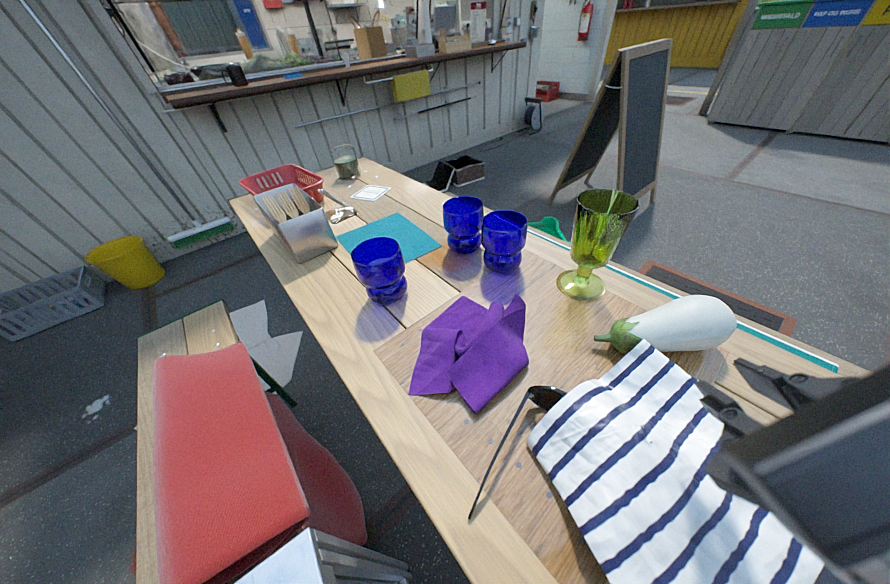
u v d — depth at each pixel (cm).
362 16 413.8
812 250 170.3
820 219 192.3
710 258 171.6
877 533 8.1
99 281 189.1
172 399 64.7
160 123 178.7
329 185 95.1
